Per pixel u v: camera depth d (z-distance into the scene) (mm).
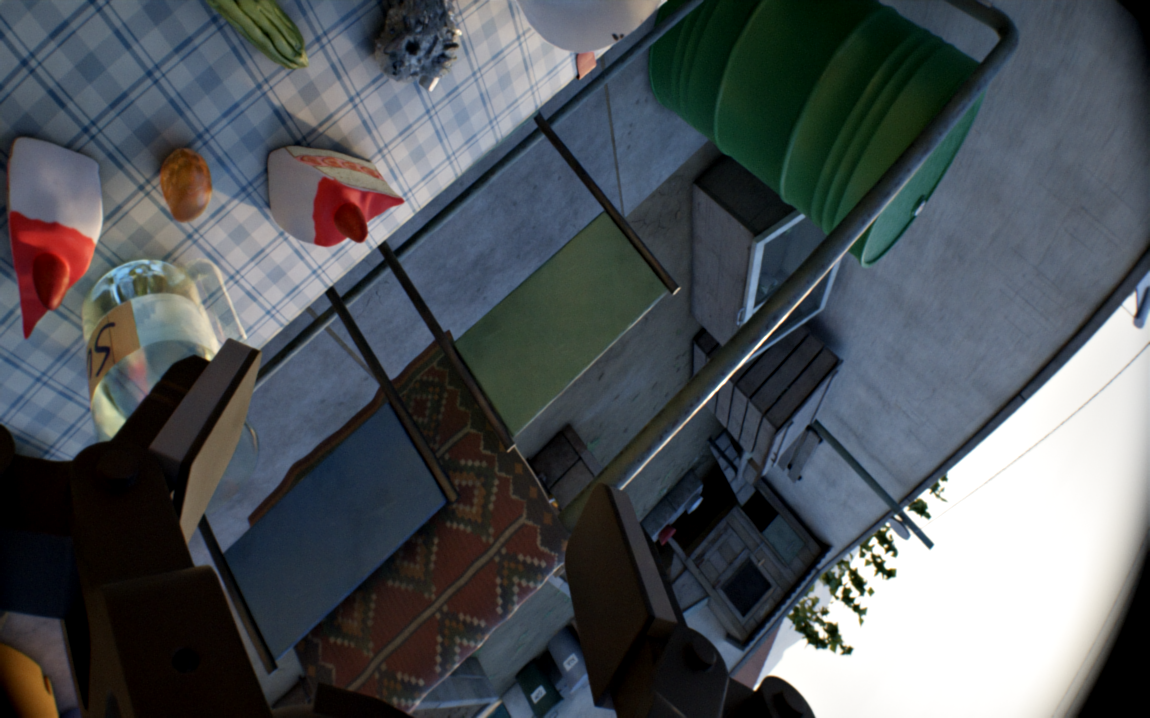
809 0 1556
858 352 3506
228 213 495
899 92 1369
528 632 5569
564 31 557
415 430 934
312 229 499
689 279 3208
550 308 994
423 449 923
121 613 51
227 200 488
